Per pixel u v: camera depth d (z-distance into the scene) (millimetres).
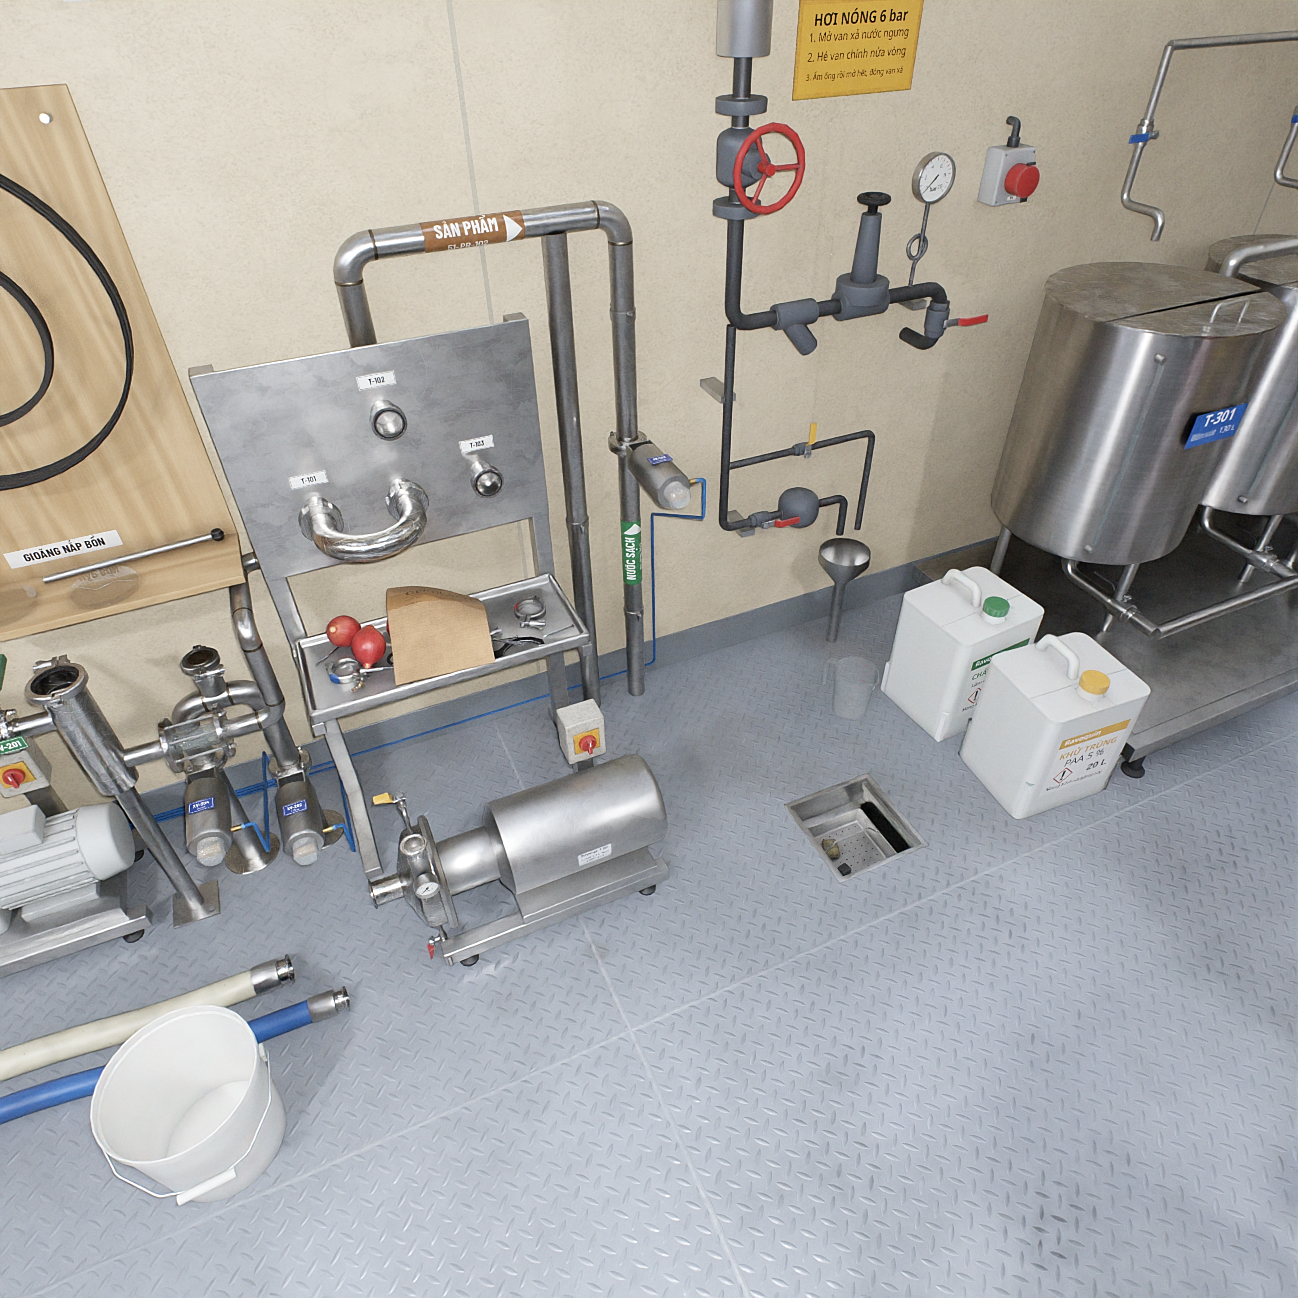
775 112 1780
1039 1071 1697
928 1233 1492
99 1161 1599
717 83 1700
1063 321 2060
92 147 1368
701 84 1689
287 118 1451
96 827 1853
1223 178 2395
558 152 1656
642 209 1787
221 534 1783
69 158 1352
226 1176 1426
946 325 2099
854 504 2559
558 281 1714
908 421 2450
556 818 1827
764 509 2423
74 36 1284
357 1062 1733
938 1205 1524
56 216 1356
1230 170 2388
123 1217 1529
